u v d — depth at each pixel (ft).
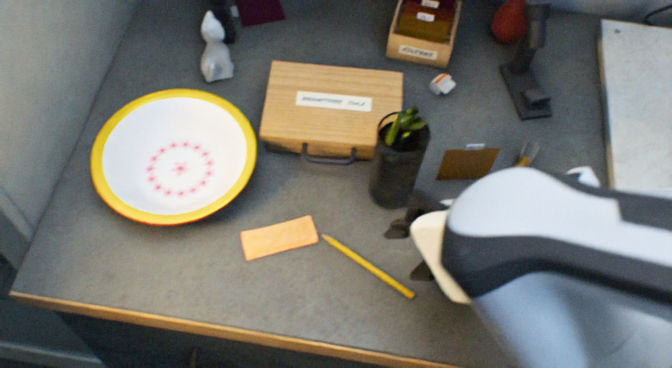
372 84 3.080
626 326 1.271
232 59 3.325
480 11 3.578
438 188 2.956
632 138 3.046
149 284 2.656
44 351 4.781
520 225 1.197
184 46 3.359
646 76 3.257
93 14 3.213
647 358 1.290
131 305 2.606
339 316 2.612
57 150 3.055
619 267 1.005
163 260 2.715
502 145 3.099
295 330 2.575
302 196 2.906
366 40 3.433
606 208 1.116
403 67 3.341
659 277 0.948
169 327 2.666
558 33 3.509
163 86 3.212
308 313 2.614
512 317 1.275
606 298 1.054
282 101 3.005
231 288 2.659
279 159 3.008
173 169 2.934
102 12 3.310
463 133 3.129
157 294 2.635
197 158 2.971
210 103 2.983
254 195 2.899
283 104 2.996
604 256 1.036
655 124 3.096
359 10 3.549
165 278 2.673
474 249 1.247
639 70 3.277
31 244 2.733
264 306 2.623
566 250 1.095
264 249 2.742
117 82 3.214
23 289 2.626
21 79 2.656
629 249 1.016
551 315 1.241
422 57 3.310
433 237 2.018
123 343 3.193
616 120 3.100
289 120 2.948
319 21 3.494
